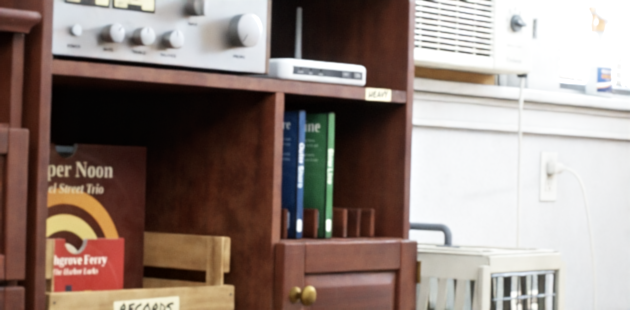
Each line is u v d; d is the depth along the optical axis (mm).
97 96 2605
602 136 4019
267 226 2369
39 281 2034
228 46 2334
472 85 3544
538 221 3836
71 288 2288
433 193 3520
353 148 2664
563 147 3915
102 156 2389
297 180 2433
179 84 2225
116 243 2352
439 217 3538
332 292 2437
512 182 3750
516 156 3761
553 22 3857
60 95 2600
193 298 2292
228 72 2384
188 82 2230
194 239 2392
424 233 3498
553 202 3885
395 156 2610
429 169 3508
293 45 2752
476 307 2779
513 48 3512
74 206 2350
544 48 3828
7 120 2012
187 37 2271
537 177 3830
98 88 2397
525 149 3789
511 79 3805
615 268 4115
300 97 2514
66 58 2205
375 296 2515
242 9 2355
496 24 3462
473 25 3408
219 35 2320
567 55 3957
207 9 2277
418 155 3478
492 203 3690
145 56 2211
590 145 4011
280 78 2467
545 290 2947
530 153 3806
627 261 4161
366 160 2647
